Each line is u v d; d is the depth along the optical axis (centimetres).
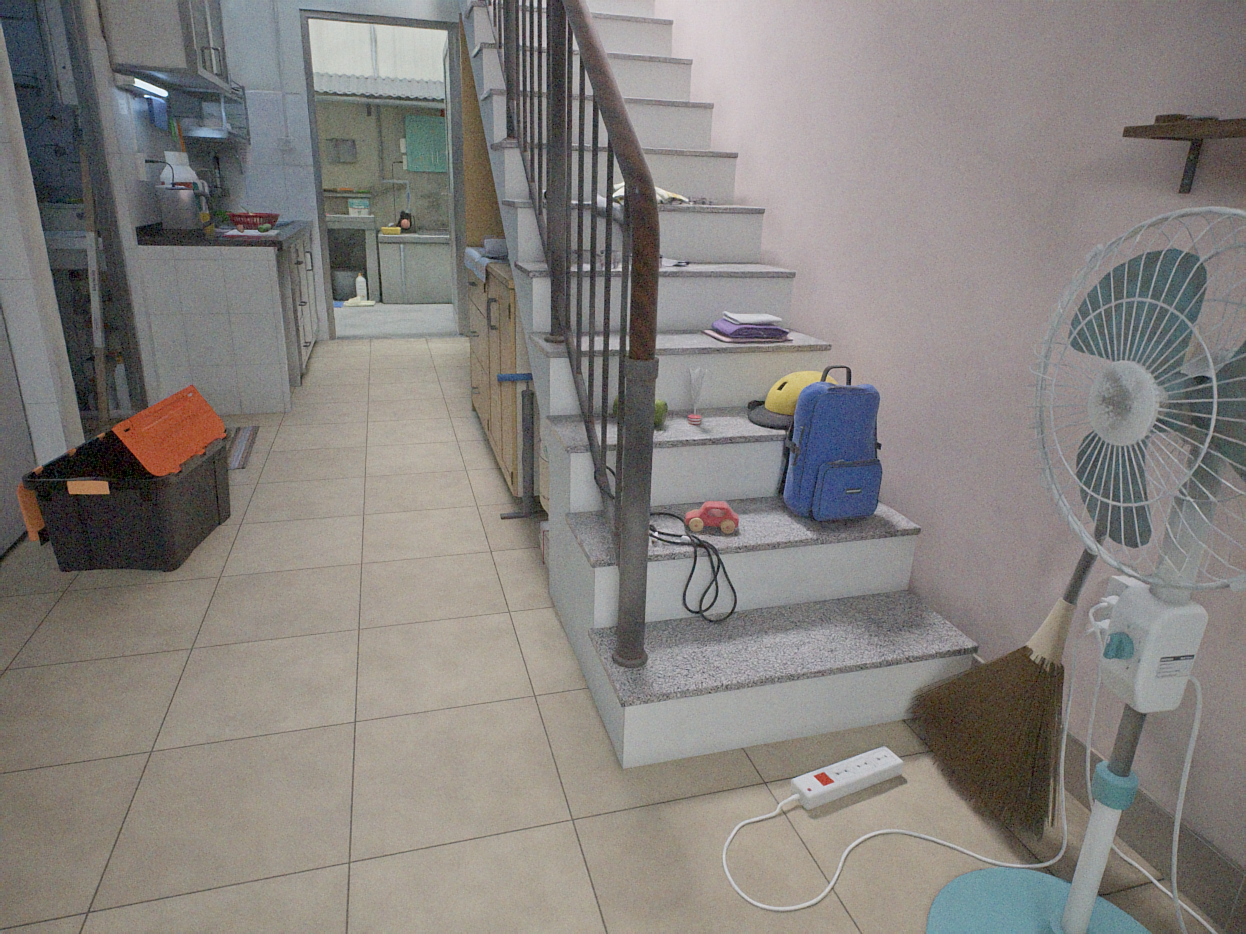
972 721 158.3
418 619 217.7
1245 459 83.1
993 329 175.0
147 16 338.2
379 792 155.9
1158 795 143.3
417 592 231.9
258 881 135.3
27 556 245.3
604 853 143.4
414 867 139.1
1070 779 161.3
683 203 285.5
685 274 239.3
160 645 201.7
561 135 203.7
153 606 219.6
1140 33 137.3
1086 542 103.1
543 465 266.0
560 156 205.2
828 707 175.2
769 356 229.1
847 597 199.7
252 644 203.5
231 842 143.0
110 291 375.4
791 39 250.6
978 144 175.8
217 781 157.3
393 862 140.0
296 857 140.4
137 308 364.6
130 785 155.5
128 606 219.2
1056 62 154.5
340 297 772.4
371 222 743.0
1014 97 165.1
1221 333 127.2
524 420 274.6
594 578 178.0
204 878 135.6
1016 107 164.8
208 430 262.2
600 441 195.7
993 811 156.4
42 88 487.8
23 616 212.6
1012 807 147.2
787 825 151.2
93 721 173.1
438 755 166.5
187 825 146.4
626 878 138.4
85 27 325.1
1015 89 164.7
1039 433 111.5
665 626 183.6
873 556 197.9
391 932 127.0
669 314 243.5
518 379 269.6
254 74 519.6
